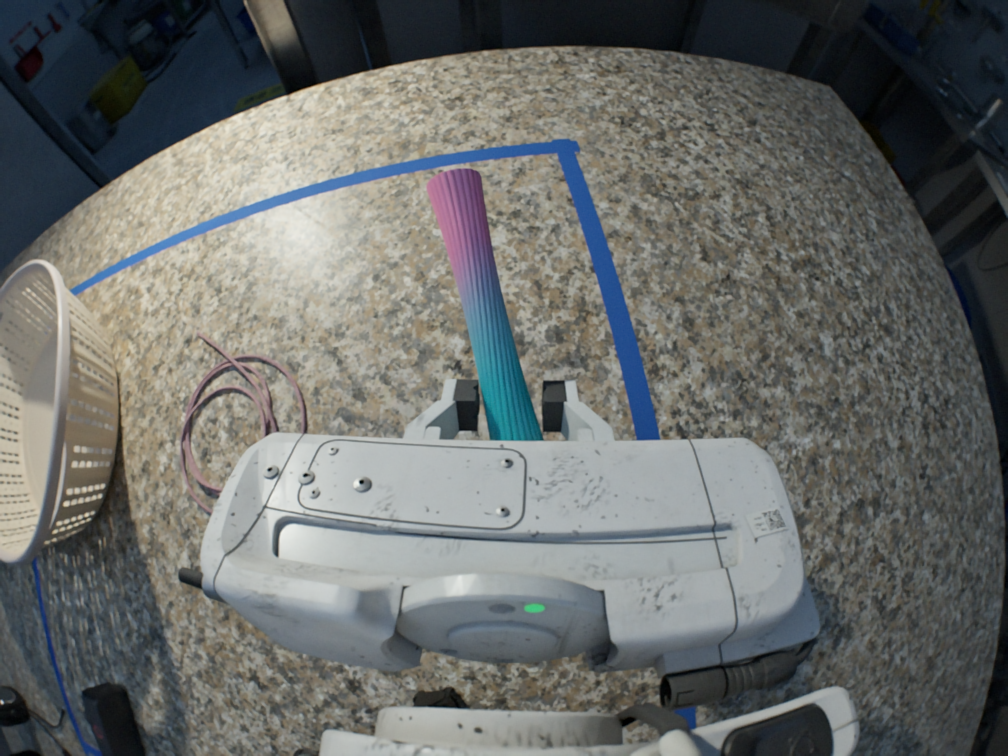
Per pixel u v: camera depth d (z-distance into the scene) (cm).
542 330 32.0
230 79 170.1
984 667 17.7
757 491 12.1
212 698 23.7
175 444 30.2
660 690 9.3
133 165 155.6
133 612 25.5
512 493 12.6
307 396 31.1
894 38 57.4
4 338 27.1
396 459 13.7
